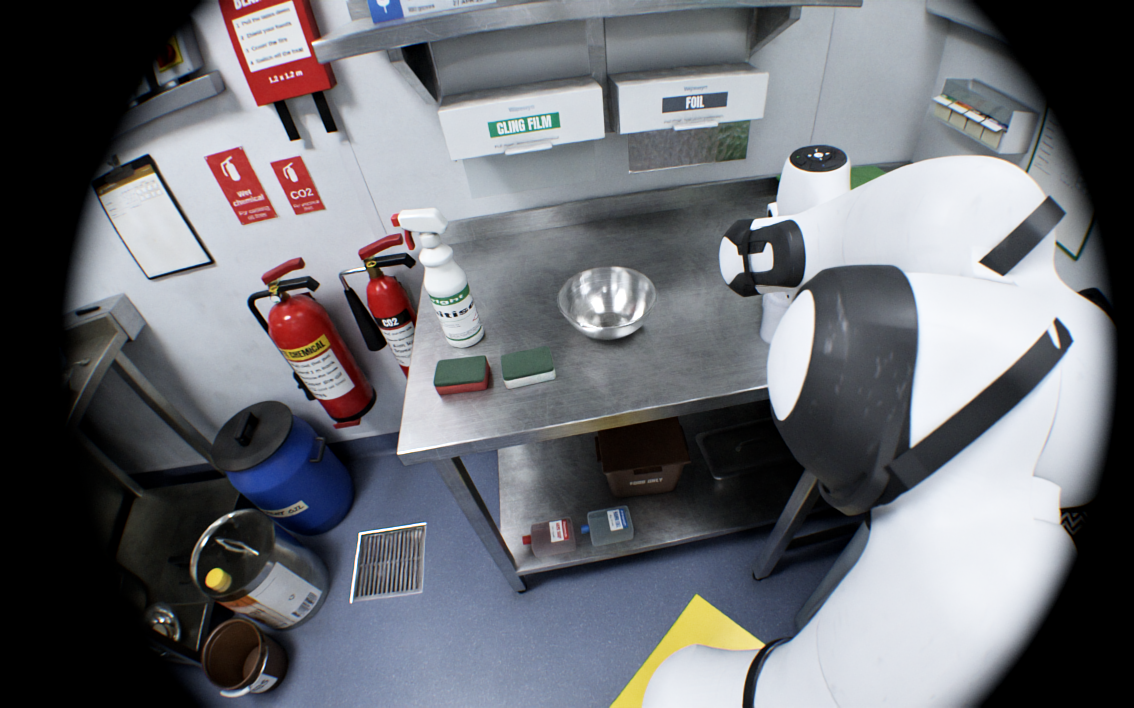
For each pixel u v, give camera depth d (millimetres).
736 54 915
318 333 1218
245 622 1227
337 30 725
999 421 164
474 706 1204
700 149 959
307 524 1524
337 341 1294
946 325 175
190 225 1069
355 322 1390
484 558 1519
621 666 1258
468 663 1288
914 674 160
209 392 1478
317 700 1216
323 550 1567
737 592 1376
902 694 165
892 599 177
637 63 903
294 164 1032
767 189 1279
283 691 1230
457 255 1195
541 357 854
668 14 844
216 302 1247
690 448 1531
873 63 1078
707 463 1411
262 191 1059
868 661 181
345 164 1059
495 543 1130
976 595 147
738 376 825
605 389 828
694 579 1417
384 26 651
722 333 907
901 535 185
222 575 1157
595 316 974
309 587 1368
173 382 1417
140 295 1174
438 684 1249
